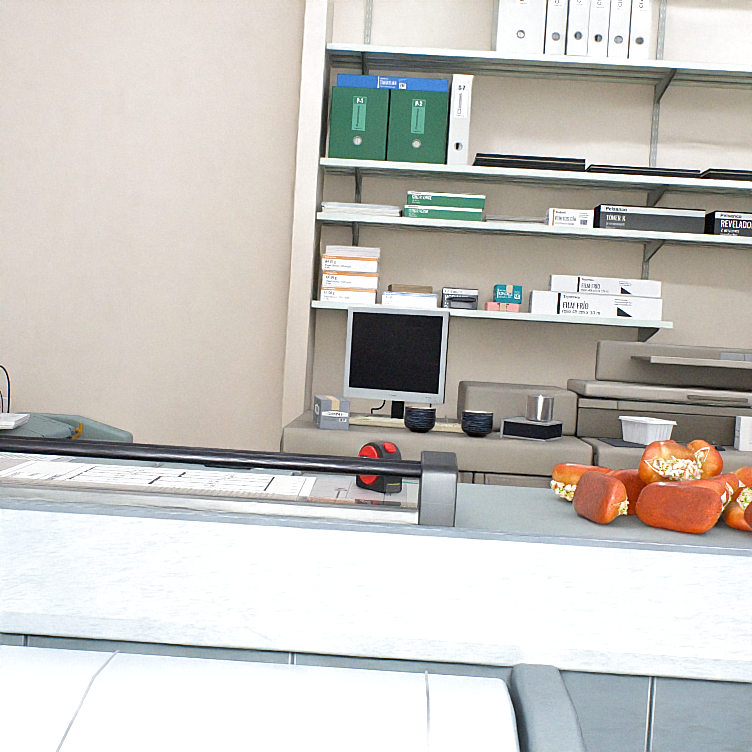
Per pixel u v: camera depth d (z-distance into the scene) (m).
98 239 4.906
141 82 4.881
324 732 0.912
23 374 4.932
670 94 4.822
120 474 1.628
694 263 4.840
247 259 4.891
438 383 4.069
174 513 1.322
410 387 4.107
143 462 1.975
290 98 4.866
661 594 1.241
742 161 4.822
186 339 4.909
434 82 4.530
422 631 1.219
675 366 4.295
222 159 4.881
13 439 1.438
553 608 1.232
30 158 4.904
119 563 1.253
